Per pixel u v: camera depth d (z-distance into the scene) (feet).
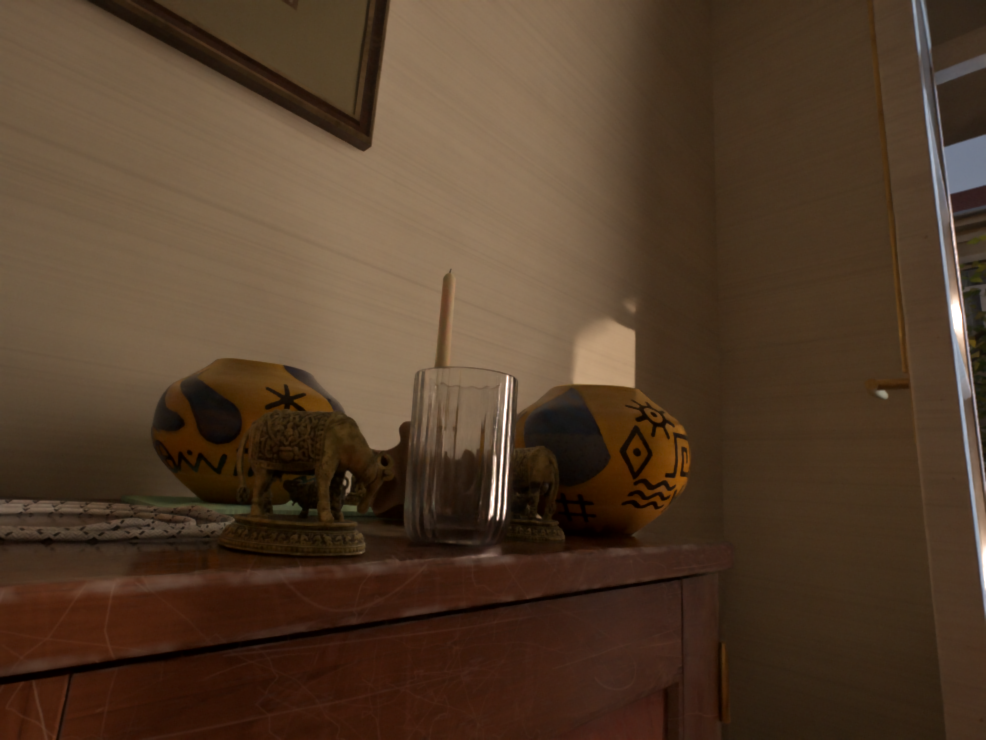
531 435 1.470
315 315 2.300
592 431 1.388
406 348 2.626
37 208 1.669
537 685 0.975
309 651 0.685
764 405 4.975
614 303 4.050
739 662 4.705
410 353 2.640
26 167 1.660
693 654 1.398
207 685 0.600
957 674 1.906
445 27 3.054
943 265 2.173
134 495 1.677
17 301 1.612
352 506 1.867
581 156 3.934
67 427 1.666
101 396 1.736
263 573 0.625
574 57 4.005
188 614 0.562
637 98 4.671
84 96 1.787
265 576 0.624
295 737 0.662
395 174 2.689
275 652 0.655
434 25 2.993
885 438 4.282
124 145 1.856
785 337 4.962
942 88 9.079
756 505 4.856
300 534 0.755
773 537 4.708
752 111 5.630
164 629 0.545
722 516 5.024
